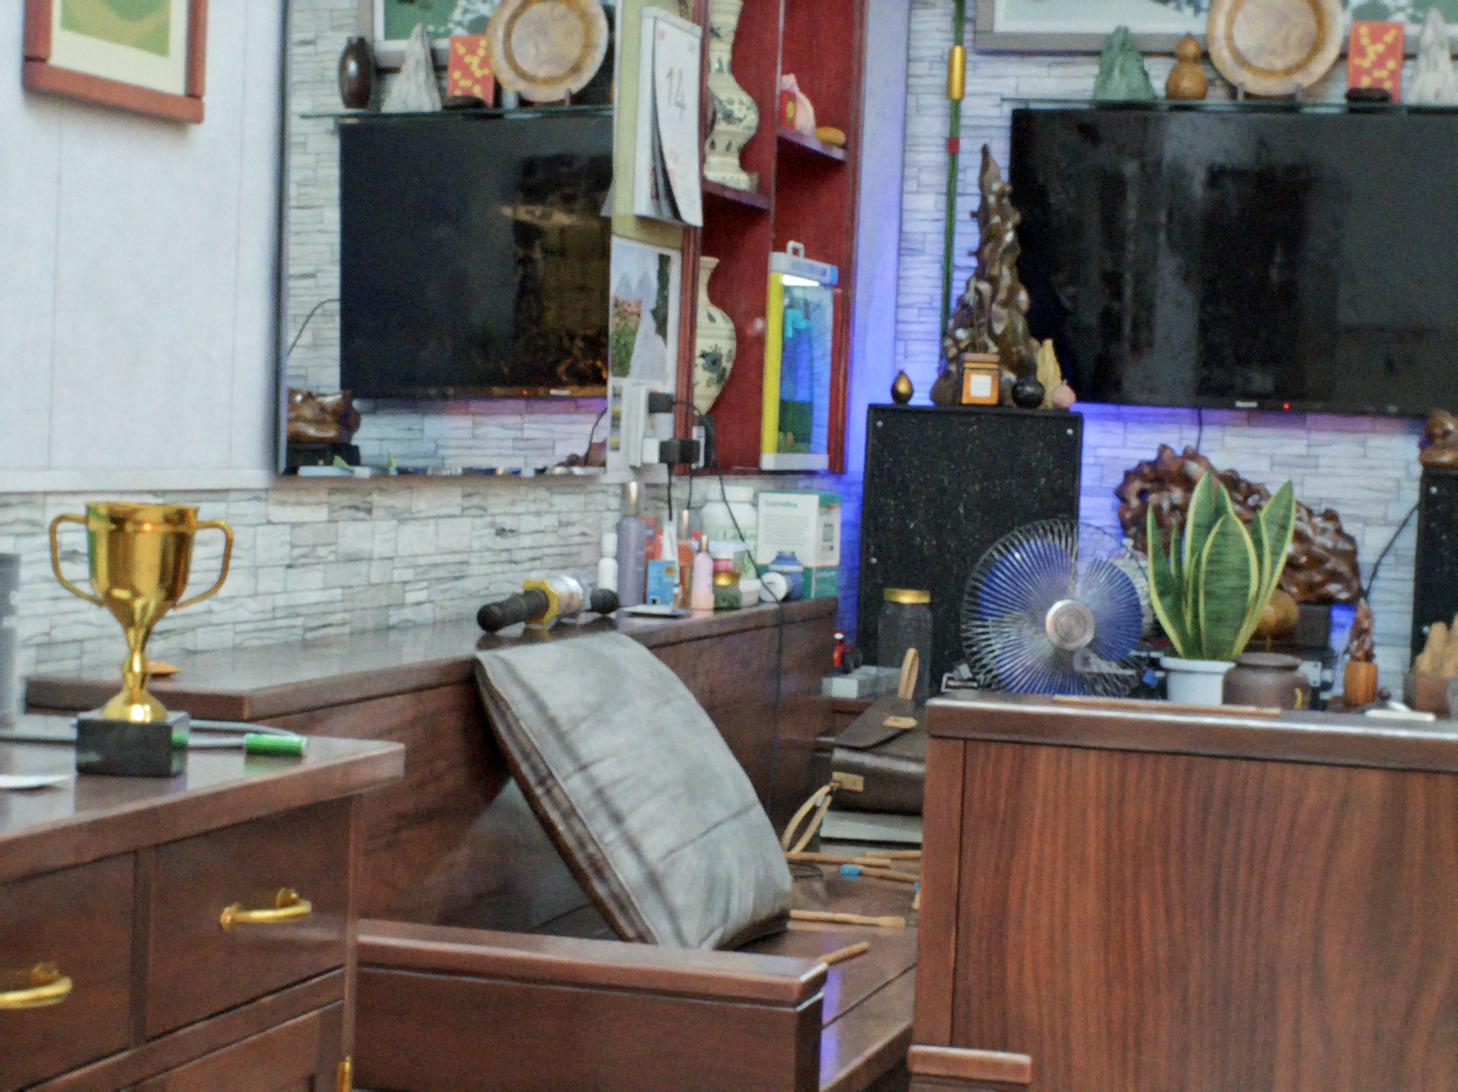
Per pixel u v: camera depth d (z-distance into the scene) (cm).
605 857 339.7
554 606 395.1
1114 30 619.6
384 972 286.4
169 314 321.2
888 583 578.3
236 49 333.1
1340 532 604.8
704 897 341.2
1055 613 522.1
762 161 539.4
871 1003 331.6
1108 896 243.2
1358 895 238.1
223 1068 230.5
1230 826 240.6
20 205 290.6
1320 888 238.8
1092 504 625.8
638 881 339.1
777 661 471.8
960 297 595.9
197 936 225.0
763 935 368.6
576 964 281.1
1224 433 618.4
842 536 601.3
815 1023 282.2
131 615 223.5
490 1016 283.7
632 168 464.3
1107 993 243.4
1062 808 244.0
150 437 318.6
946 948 246.7
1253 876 240.2
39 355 295.5
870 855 444.2
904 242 634.7
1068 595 522.8
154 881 218.0
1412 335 599.5
